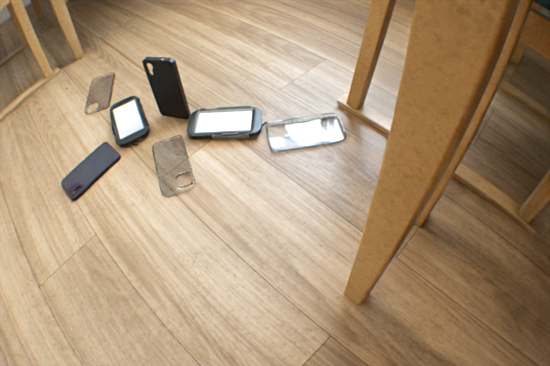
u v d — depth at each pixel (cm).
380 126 75.2
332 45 96.0
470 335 49.6
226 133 74.3
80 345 49.9
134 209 66.3
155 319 53.7
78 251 60.9
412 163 24.9
